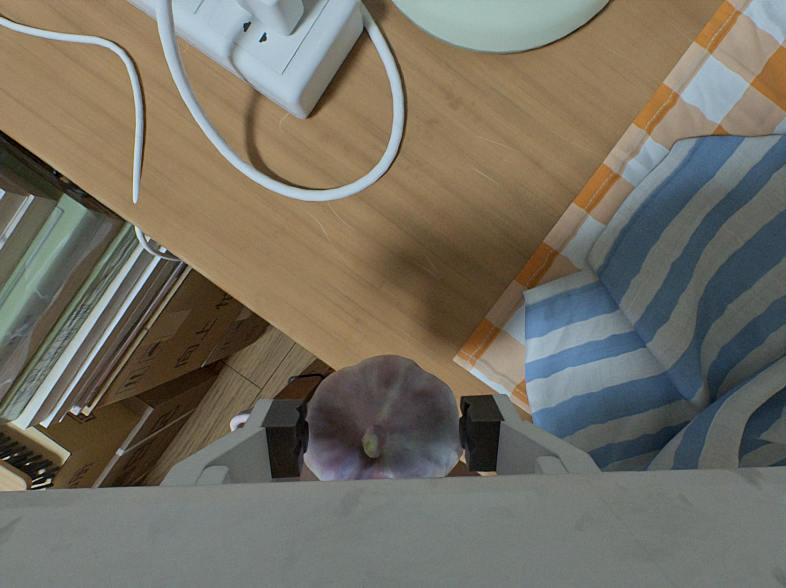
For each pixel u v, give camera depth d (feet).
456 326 0.781
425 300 0.778
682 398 0.772
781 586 0.201
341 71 0.750
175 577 0.205
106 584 0.202
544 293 0.745
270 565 0.211
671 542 0.224
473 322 0.780
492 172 0.761
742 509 0.245
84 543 0.223
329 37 0.649
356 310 0.780
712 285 0.763
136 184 0.761
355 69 0.749
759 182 0.719
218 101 0.755
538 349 0.756
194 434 3.361
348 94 0.752
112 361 1.495
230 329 2.457
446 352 0.785
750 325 0.753
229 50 0.651
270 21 0.608
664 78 0.747
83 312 1.243
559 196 0.763
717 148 0.711
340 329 0.783
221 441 0.350
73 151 0.763
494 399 0.419
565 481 0.269
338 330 0.783
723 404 0.675
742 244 0.752
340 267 0.775
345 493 0.258
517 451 0.369
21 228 0.975
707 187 0.725
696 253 0.734
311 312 0.781
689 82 0.745
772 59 0.740
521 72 0.748
